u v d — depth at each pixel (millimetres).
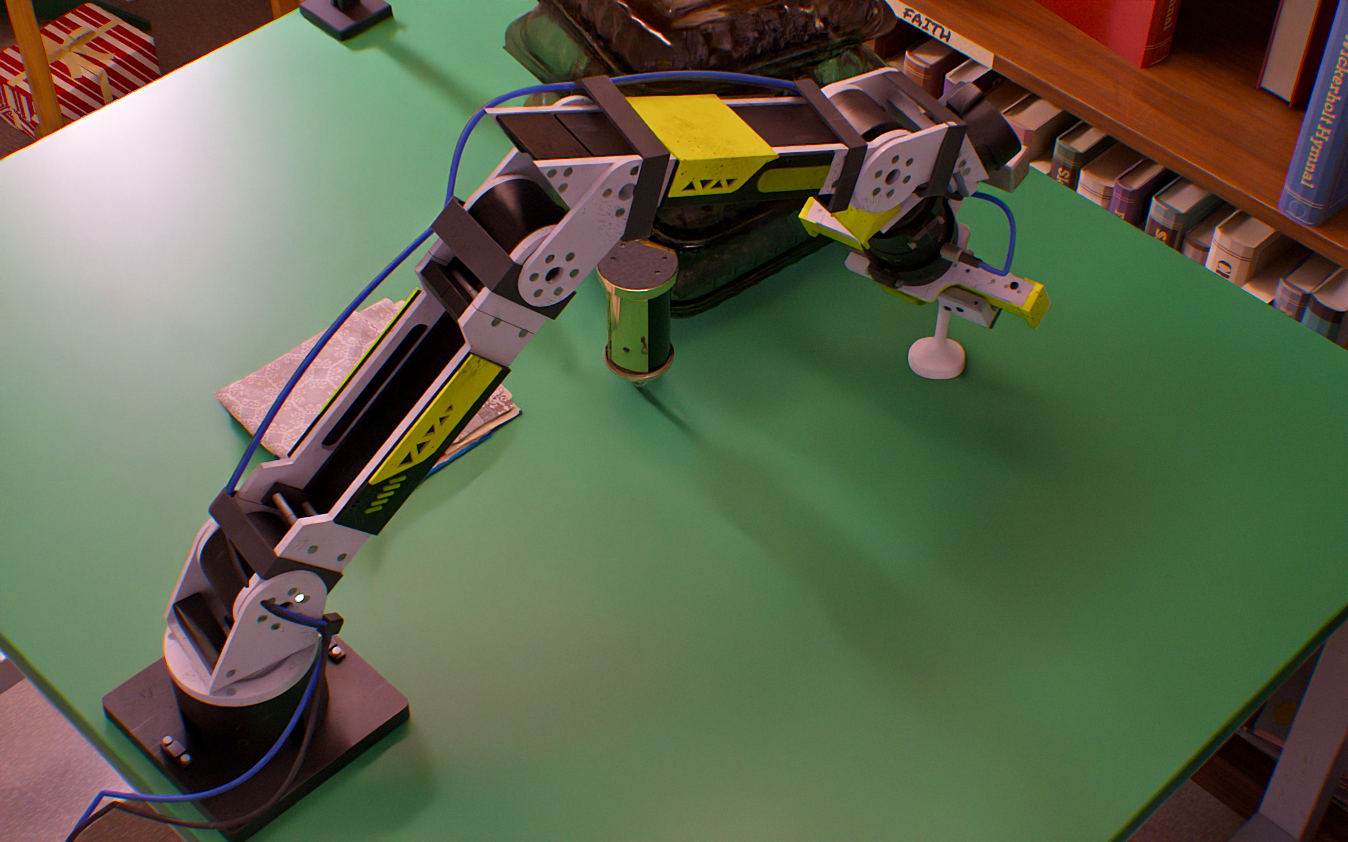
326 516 1226
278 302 1622
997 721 1359
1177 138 1732
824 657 1393
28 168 1728
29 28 2286
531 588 1430
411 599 1421
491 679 1376
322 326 1604
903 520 1478
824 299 1634
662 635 1404
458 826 1298
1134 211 1835
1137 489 1502
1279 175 1701
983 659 1394
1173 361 1593
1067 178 1863
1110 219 1706
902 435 1535
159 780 1318
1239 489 1503
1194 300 1641
